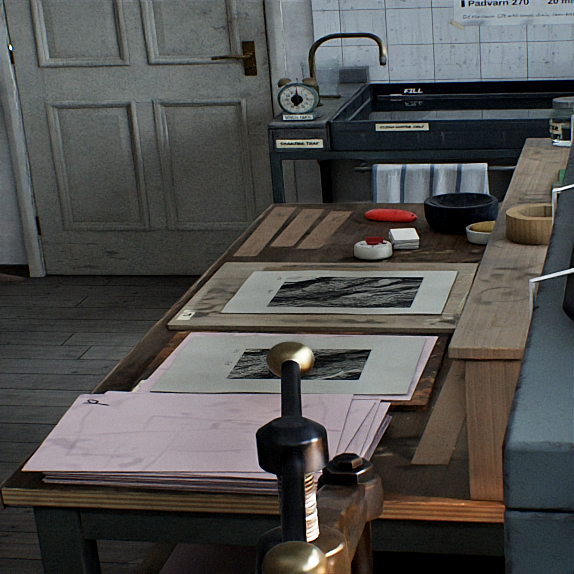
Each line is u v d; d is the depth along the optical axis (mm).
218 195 5673
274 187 4764
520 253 2291
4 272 5948
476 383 1926
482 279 2170
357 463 1837
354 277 2979
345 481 1829
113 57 5528
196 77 5494
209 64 5464
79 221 5830
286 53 5393
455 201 3375
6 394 4681
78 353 5024
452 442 2188
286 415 1614
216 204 5690
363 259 3133
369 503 1835
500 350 1887
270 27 5353
